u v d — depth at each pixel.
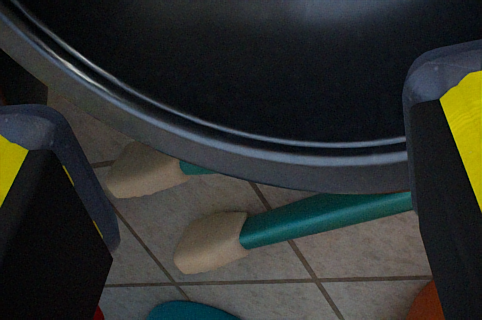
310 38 0.230
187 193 0.390
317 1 0.232
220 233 0.370
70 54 0.220
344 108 0.215
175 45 0.233
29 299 0.070
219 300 0.455
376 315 0.405
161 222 0.418
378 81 0.215
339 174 0.206
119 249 0.456
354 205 0.315
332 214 0.323
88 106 0.225
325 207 0.327
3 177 0.073
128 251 0.454
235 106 0.224
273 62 0.231
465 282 0.055
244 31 0.235
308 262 0.394
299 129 0.214
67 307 0.077
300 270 0.402
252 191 0.369
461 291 0.058
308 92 0.223
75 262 0.079
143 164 0.345
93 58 0.221
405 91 0.071
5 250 0.067
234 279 0.432
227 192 0.377
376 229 0.355
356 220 0.318
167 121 0.219
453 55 0.069
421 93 0.069
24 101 0.254
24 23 0.214
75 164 0.080
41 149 0.076
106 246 0.086
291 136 0.213
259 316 0.451
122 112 0.221
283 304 0.432
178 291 0.466
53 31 0.218
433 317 0.331
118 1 0.231
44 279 0.073
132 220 0.428
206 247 0.369
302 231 0.337
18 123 0.076
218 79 0.229
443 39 0.207
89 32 0.224
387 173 0.199
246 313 0.454
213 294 0.453
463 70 0.068
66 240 0.077
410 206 0.300
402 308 0.392
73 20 0.223
